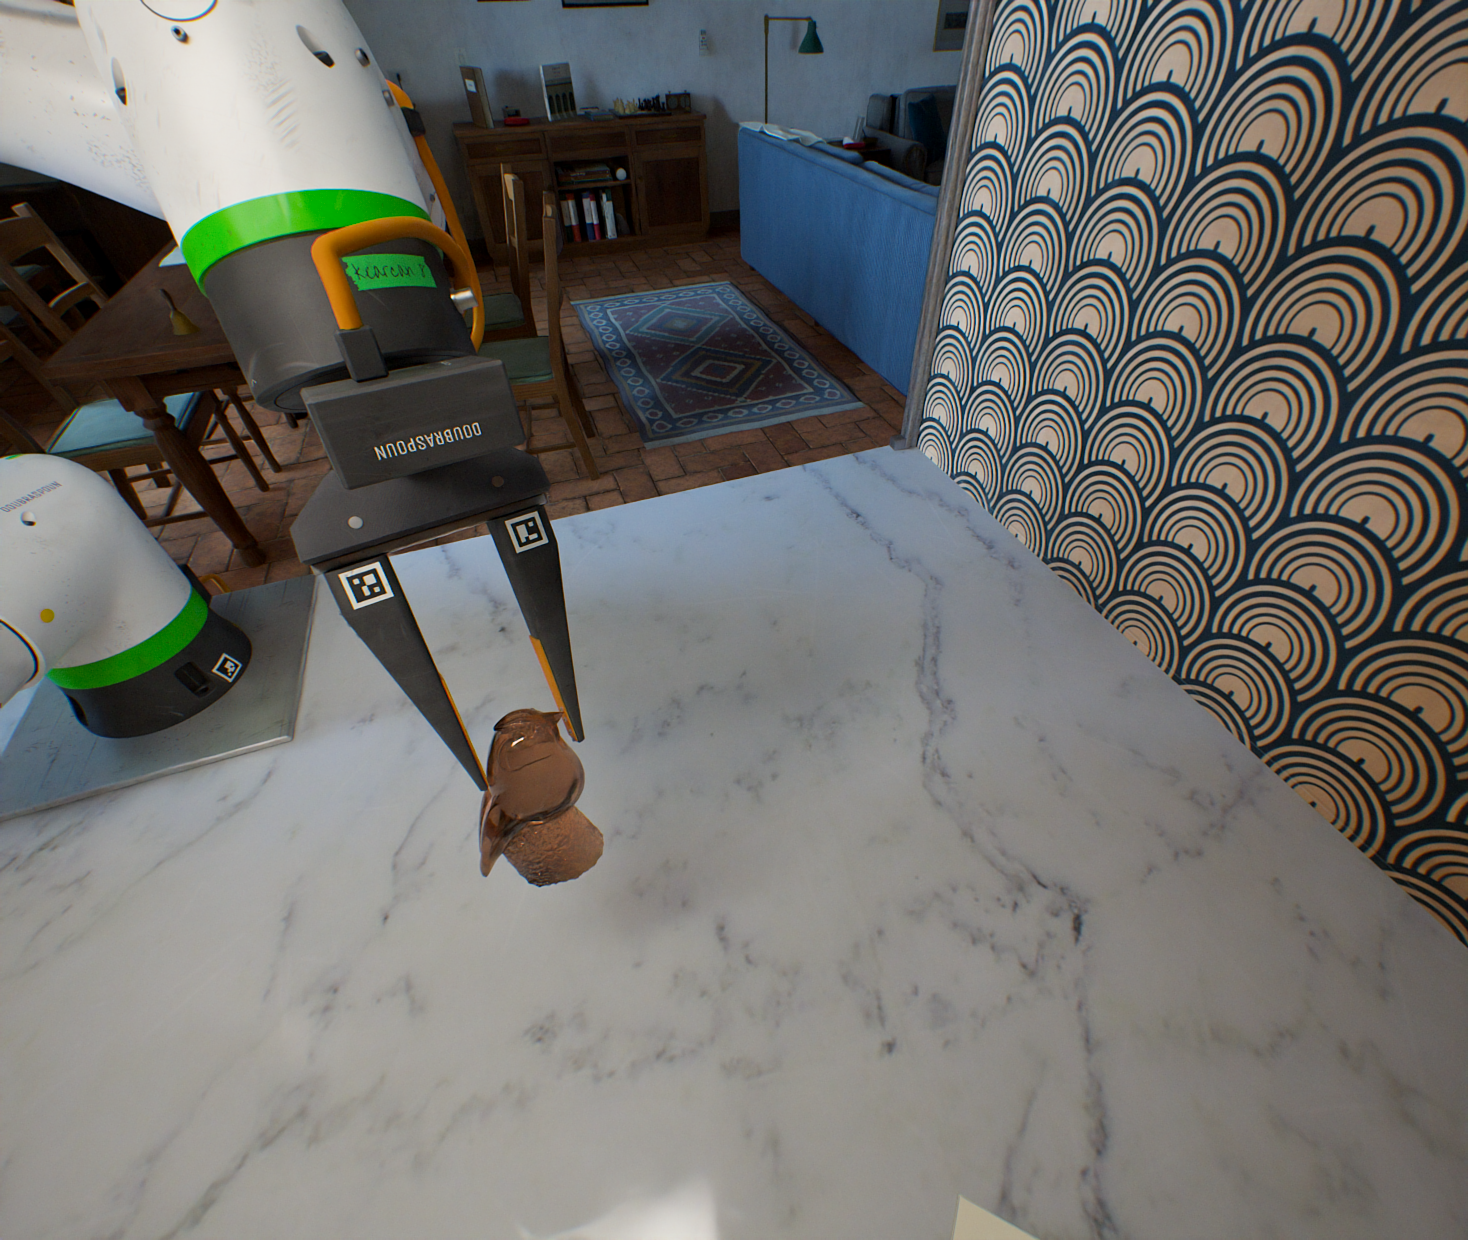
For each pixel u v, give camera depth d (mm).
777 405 3018
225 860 564
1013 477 847
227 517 2101
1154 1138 419
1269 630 580
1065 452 752
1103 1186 403
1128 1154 413
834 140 4750
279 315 267
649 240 4833
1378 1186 400
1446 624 460
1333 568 519
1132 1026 464
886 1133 423
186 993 489
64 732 654
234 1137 427
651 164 4492
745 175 4000
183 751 636
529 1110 435
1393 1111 427
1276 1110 428
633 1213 397
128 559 589
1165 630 684
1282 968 489
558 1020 472
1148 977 486
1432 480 447
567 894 538
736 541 875
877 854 558
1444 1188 399
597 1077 447
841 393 3096
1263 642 588
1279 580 561
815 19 4636
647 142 4406
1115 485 698
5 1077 453
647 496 2507
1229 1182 403
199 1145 424
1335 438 495
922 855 557
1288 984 481
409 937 515
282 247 262
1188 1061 448
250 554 2206
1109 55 586
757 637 746
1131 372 645
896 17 4796
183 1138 427
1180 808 584
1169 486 637
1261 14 472
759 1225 392
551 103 4249
